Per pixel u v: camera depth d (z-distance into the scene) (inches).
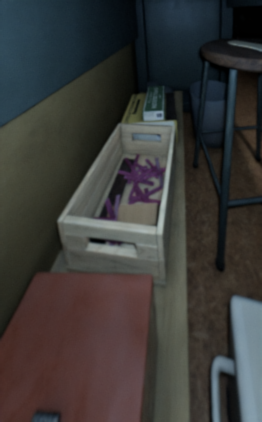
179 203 18.75
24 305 9.18
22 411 6.71
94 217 17.20
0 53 10.11
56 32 14.70
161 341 10.95
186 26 44.08
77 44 17.61
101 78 26.56
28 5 12.07
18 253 12.73
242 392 8.80
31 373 7.42
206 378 13.47
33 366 7.57
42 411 6.53
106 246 13.59
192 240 21.58
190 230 22.57
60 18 15.24
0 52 10.11
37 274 10.26
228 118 17.45
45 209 15.29
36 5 12.74
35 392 7.04
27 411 6.71
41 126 15.13
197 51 45.09
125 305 9.04
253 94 57.18
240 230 22.36
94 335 8.24
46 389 7.09
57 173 16.85
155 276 13.00
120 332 8.29
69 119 18.85
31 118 14.16
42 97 13.03
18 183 12.89
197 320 16.01
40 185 14.84
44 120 15.47
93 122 23.83
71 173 18.91
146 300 9.17
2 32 10.26
